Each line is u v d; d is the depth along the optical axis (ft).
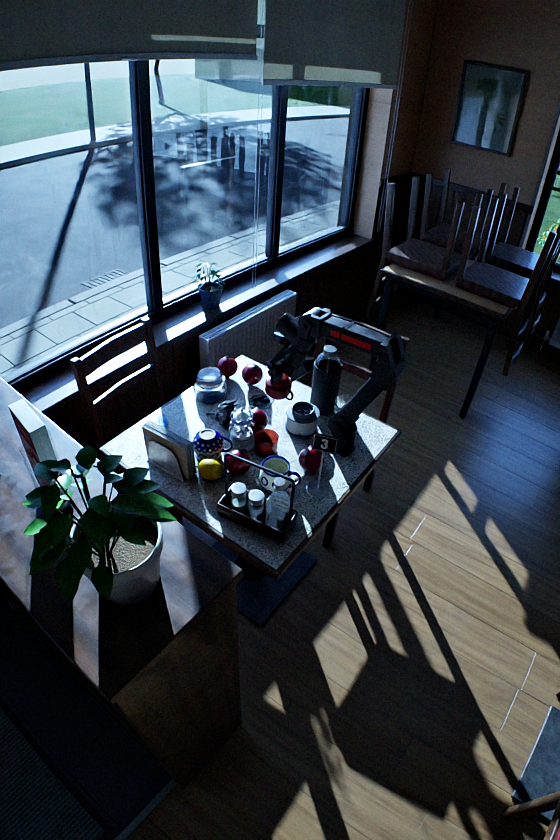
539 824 4.078
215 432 4.668
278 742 4.829
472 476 8.182
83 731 4.715
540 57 8.281
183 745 3.595
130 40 4.367
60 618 2.438
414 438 8.861
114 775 4.394
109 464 2.190
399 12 7.784
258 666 5.520
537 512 7.595
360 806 4.317
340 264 10.724
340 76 7.414
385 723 5.029
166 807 4.203
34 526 2.256
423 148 11.003
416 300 13.364
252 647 5.707
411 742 4.855
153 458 4.640
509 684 5.374
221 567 2.786
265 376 5.891
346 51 7.200
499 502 7.741
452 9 8.736
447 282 8.537
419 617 6.114
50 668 5.230
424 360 10.942
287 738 4.869
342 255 10.438
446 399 9.849
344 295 11.555
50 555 2.015
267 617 5.996
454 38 9.090
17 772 4.241
